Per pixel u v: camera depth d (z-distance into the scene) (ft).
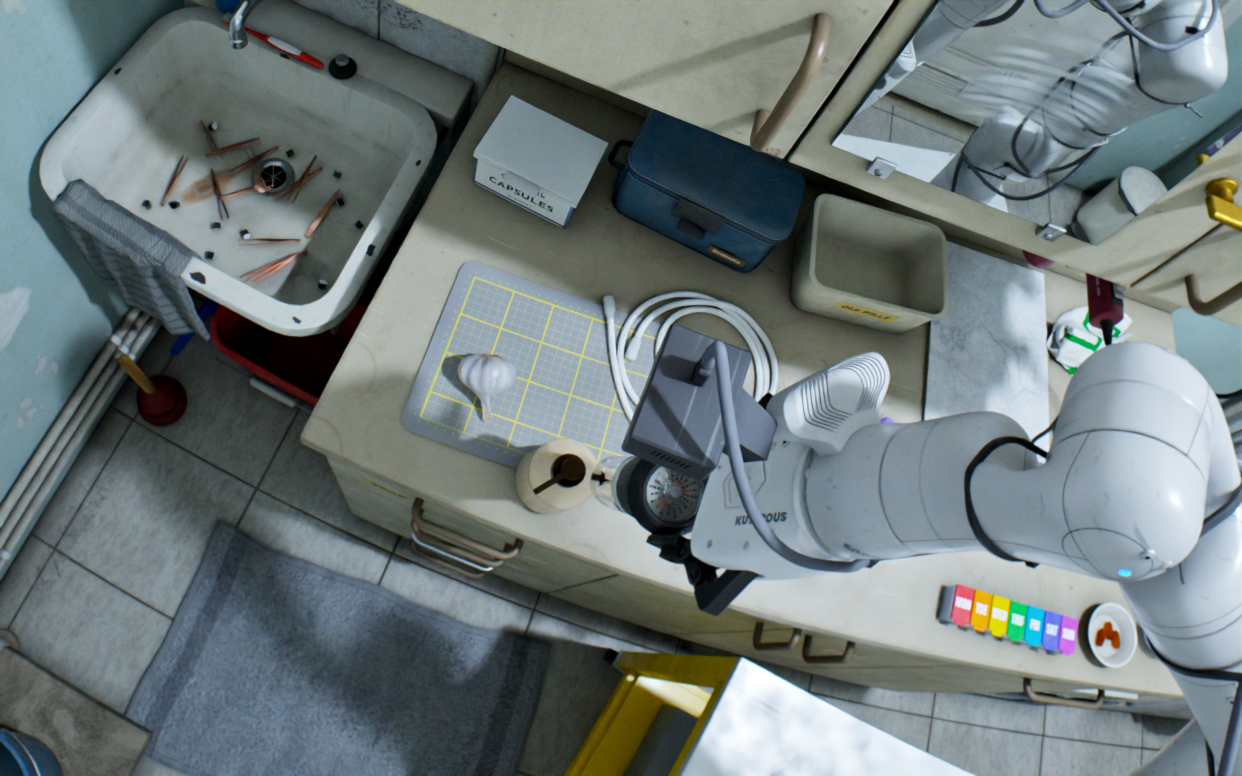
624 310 3.087
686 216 3.142
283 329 2.948
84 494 4.121
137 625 3.709
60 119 3.335
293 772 3.387
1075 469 0.865
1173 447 0.838
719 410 1.210
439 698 3.887
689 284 3.230
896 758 2.449
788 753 2.423
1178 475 0.800
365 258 3.229
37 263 3.432
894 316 3.101
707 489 1.537
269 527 4.353
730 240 3.178
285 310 2.983
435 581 4.395
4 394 3.367
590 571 2.990
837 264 3.435
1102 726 4.298
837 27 1.491
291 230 3.768
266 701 3.620
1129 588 0.920
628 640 4.388
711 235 3.194
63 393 3.948
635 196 3.238
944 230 3.682
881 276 3.439
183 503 4.291
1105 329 2.543
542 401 2.751
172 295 3.197
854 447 1.260
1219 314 1.721
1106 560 0.806
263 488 4.508
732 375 1.256
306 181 3.971
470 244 3.126
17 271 3.282
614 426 2.745
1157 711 4.127
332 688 3.778
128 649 3.598
